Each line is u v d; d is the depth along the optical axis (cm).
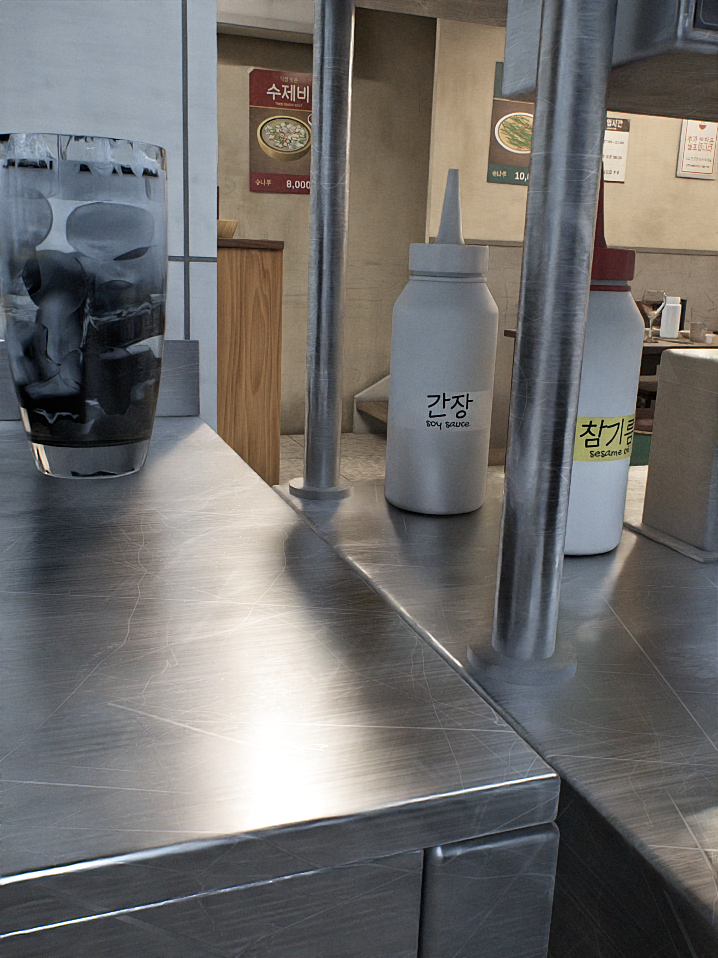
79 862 15.8
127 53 54.6
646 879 24.3
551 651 35.1
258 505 38.5
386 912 18.3
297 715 21.1
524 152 417.3
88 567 30.3
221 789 18.1
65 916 15.8
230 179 465.7
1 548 31.8
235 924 17.1
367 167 488.9
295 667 23.6
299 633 25.7
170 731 20.2
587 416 46.7
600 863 26.4
